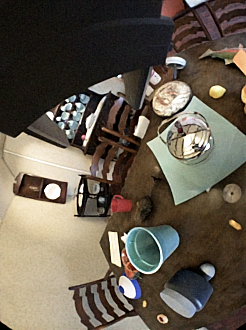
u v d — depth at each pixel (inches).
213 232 8.50
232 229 6.79
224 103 10.76
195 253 8.95
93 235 48.61
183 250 10.42
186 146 9.96
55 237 36.18
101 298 15.67
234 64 8.34
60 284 17.20
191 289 4.51
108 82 66.20
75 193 76.53
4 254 14.09
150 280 11.39
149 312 7.00
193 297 3.59
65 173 68.91
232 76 9.13
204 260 7.54
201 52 14.20
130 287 12.10
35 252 23.74
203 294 3.52
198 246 9.14
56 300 10.88
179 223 12.75
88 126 63.94
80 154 71.45
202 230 9.74
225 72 10.12
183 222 12.33
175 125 11.76
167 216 14.77
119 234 22.37
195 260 8.42
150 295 9.48
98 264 32.34
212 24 12.64
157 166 19.66
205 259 7.52
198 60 15.03
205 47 13.11
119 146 33.97
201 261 7.76
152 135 23.02
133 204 21.92
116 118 59.31
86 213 64.26
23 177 52.55
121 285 13.01
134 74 2.46
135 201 21.72
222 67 10.47
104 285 23.13
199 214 10.94
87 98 60.92
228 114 10.23
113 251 21.54
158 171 19.13
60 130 3.58
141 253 11.71
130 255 11.10
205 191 11.34
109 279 23.43
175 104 16.05
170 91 16.18
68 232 43.01
